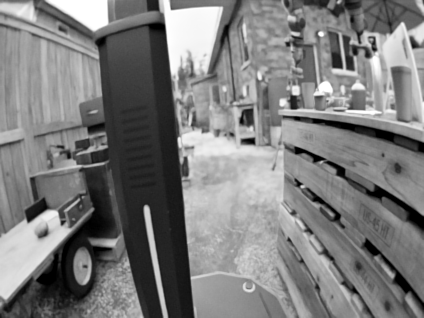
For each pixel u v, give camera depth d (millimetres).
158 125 255
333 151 434
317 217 549
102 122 2426
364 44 223
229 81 7210
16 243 728
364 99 389
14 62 1243
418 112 128
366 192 292
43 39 1652
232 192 2156
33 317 755
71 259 904
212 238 1431
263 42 3692
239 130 4305
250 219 1558
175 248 292
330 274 419
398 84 152
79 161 1344
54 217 1031
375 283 207
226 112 5514
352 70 3762
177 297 306
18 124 1368
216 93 10845
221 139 5991
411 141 121
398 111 169
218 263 1162
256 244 1242
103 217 1347
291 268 743
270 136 4083
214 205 1944
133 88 246
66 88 2199
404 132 138
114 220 1354
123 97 247
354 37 3090
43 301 892
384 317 138
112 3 237
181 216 299
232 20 5096
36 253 662
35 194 1421
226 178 2624
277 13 3481
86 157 1324
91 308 901
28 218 968
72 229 883
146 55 238
